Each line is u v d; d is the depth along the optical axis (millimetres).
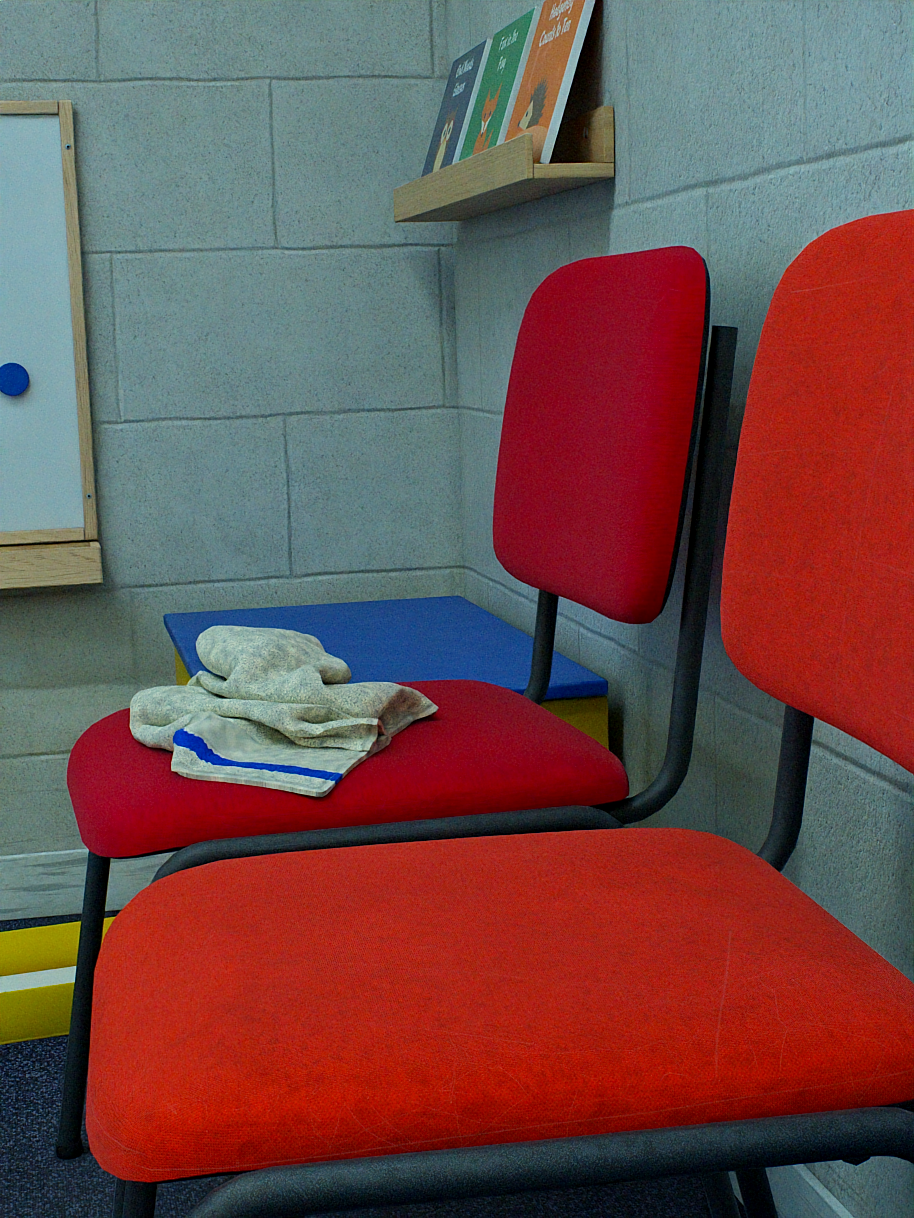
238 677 1600
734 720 1733
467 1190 863
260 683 1600
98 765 1624
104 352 2651
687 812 1878
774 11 1540
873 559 1069
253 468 2714
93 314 2641
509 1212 1766
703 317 1485
